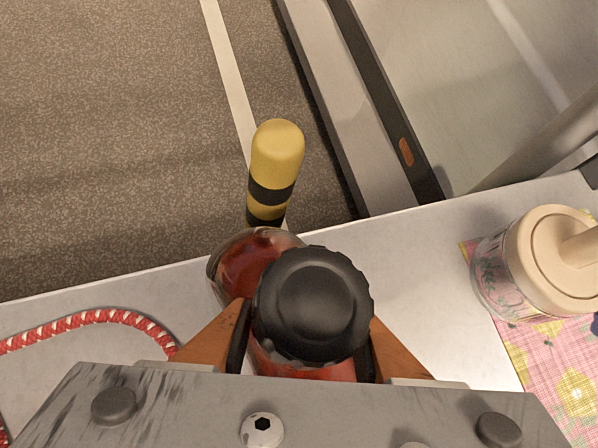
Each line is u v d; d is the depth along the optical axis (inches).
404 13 41.28
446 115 38.56
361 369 4.15
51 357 10.71
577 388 12.61
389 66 46.27
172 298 11.85
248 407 2.25
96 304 11.44
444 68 37.33
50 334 10.63
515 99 30.35
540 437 2.16
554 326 13.35
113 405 2.11
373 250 13.50
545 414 2.32
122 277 11.87
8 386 10.26
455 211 14.64
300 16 69.79
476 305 13.29
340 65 58.74
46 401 2.20
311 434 2.11
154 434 2.04
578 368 12.89
